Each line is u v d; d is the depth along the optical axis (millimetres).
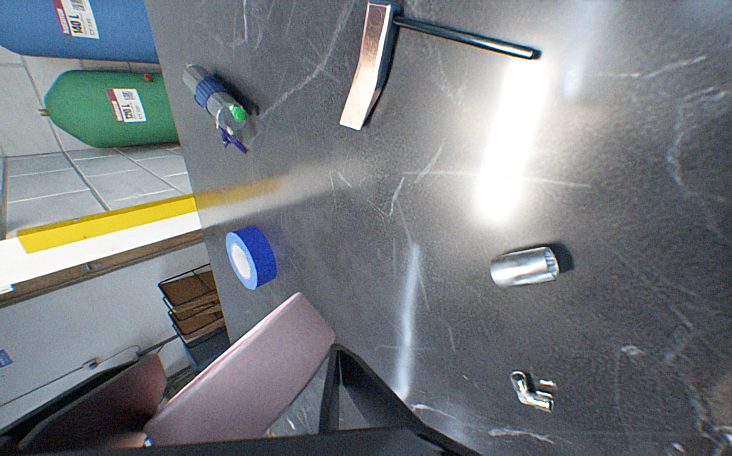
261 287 757
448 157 294
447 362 385
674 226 199
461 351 363
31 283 2352
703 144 179
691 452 233
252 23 441
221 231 832
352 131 371
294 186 502
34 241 784
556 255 255
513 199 264
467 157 281
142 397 100
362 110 334
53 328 2478
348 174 401
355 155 381
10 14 1216
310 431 851
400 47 292
